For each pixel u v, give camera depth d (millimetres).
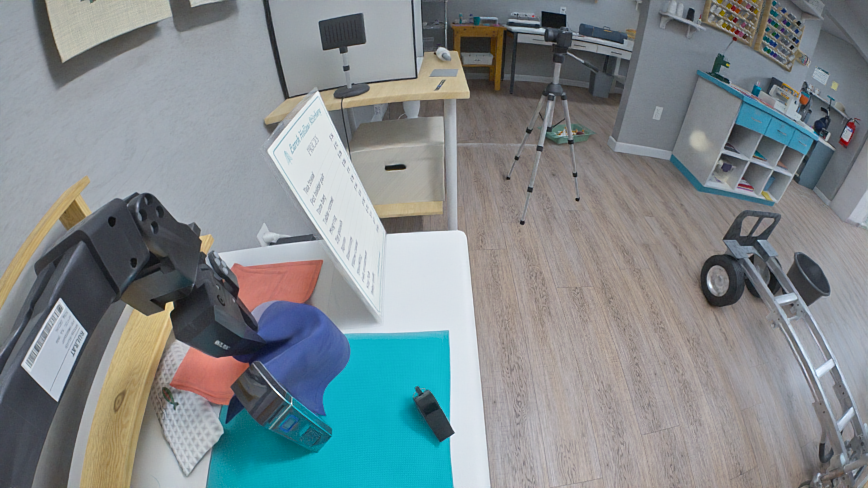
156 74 333
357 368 293
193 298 143
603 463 885
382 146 1092
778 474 750
